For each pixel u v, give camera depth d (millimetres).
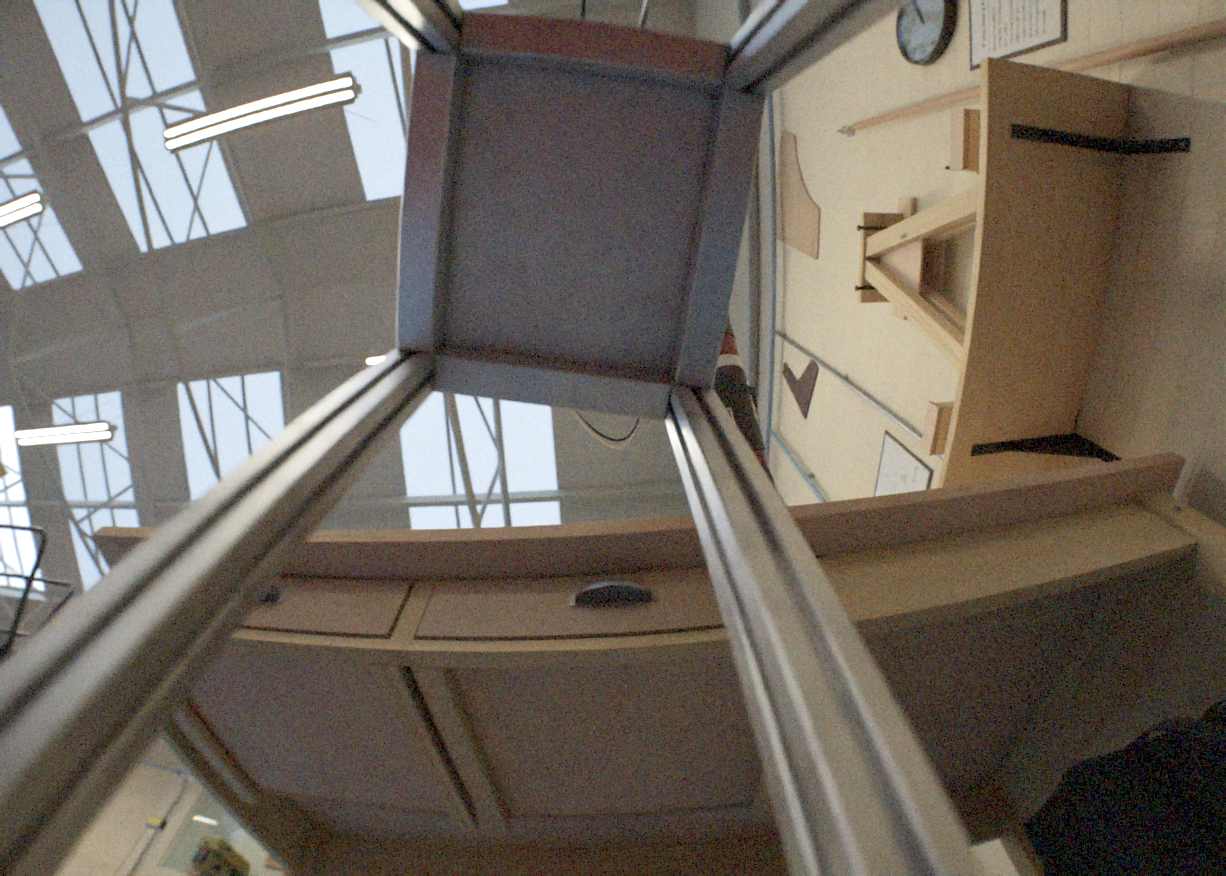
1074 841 344
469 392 465
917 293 1292
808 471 2557
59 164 4160
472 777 612
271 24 3688
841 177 1856
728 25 2990
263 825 778
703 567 613
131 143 2970
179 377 5542
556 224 446
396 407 387
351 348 5566
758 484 297
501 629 536
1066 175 677
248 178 4618
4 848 69
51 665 107
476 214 441
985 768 876
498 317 477
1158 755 342
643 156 423
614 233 449
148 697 128
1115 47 612
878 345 1743
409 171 391
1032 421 853
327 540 612
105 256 4961
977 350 800
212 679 588
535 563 616
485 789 624
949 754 834
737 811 872
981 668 727
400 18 288
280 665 566
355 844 927
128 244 4906
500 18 346
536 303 473
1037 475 606
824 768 126
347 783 676
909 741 134
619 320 479
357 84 2609
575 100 405
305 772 671
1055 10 707
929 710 764
